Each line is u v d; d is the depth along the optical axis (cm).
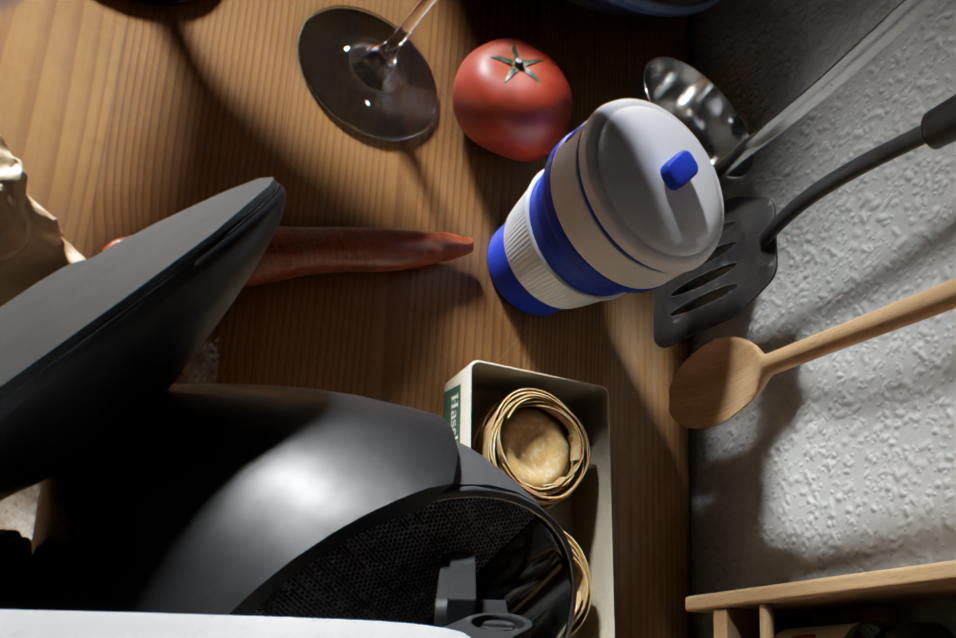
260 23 43.2
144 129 38.7
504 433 45.0
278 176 42.3
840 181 42.0
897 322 38.2
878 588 36.9
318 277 42.7
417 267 45.4
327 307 42.7
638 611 51.7
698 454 57.3
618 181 40.0
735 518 53.7
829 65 54.2
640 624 51.7
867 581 37.2
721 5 63.7
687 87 54.8
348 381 42.7
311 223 43.0
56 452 15.7
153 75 39.4
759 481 52.7
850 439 48.0
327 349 42.3
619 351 54.7
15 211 30.6
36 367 14.5
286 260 39.5
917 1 40.7
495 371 45.2
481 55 46.7
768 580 50.8
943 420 43.8
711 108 55.6
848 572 46.6
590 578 46.0
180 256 16.0
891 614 43.5
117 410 16.3
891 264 47.9
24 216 31.0
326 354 42.2
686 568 54.9
